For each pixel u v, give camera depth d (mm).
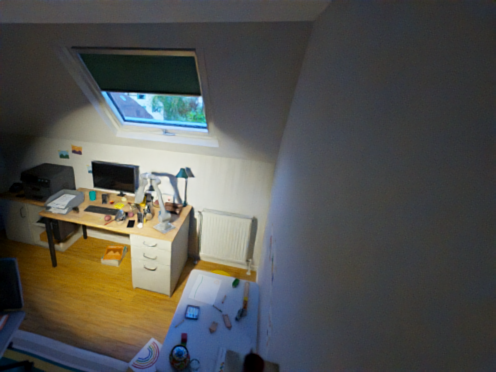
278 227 1689
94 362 2190
